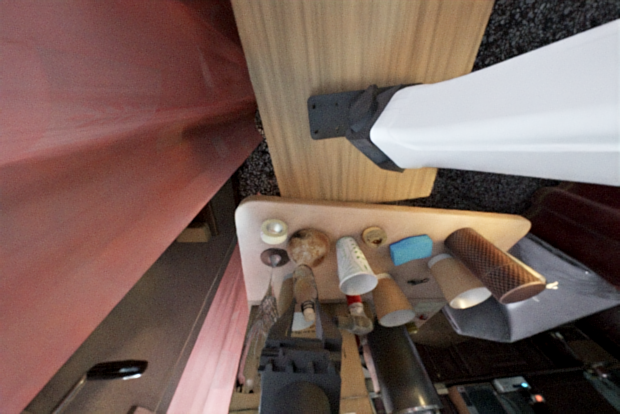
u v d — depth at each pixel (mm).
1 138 97
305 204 346
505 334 1150
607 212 1049
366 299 597
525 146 76
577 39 69
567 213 1194
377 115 167
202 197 359
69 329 153
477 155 98
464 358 2288
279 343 168
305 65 250
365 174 362
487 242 381
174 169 324
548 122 65
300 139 309
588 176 70
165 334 536
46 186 162
